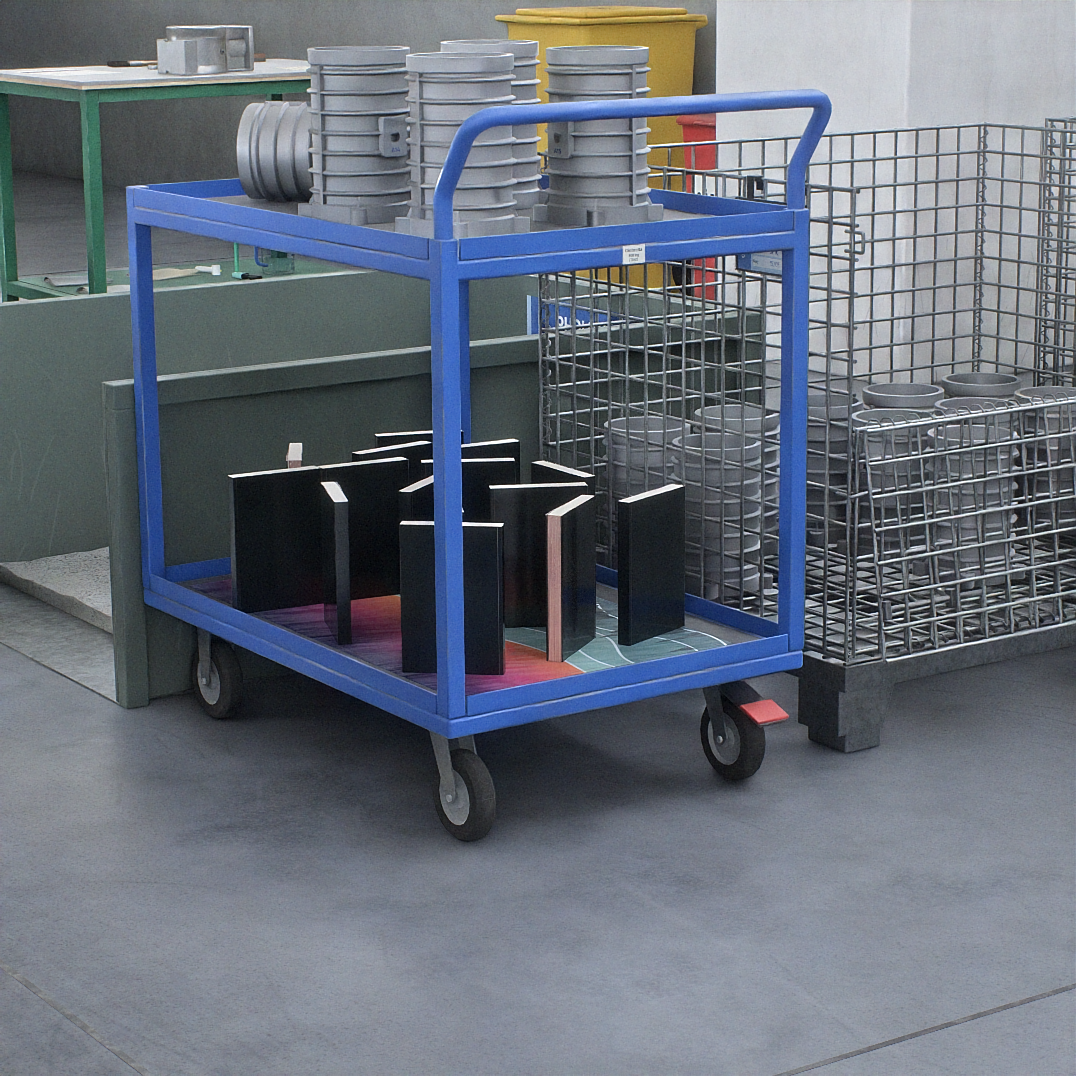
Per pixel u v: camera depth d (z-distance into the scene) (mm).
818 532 4761
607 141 3796
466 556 3757
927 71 7038
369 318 5569
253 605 4137
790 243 3770
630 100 3501
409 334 5629
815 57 7288
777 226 3752
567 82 3791
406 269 3527
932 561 4084
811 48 7297
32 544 5239
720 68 7629
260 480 4103
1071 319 7488
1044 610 4319
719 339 4799
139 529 4309
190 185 4235
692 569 4413
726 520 4382
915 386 4946
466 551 3755
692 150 4701
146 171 12476
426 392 4598
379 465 4184
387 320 5594
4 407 5156
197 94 7791
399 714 3696
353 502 4178
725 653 3837
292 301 5462
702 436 4254
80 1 12811
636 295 5181
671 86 8730
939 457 4443
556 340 4552
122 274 8366
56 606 4987
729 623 4052
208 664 4268
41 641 4753
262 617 4115
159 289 5317
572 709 3703
